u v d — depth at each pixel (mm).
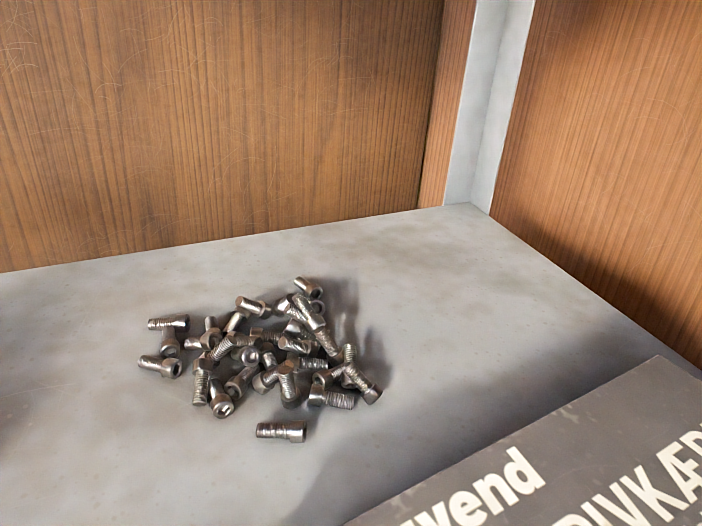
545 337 378
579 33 781
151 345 344
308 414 305
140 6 842
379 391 309
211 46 915
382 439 293
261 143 1039
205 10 883
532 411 318
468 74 487
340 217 1204
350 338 363
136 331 355
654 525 211
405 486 269
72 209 953
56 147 893
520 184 946
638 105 716
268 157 1060
